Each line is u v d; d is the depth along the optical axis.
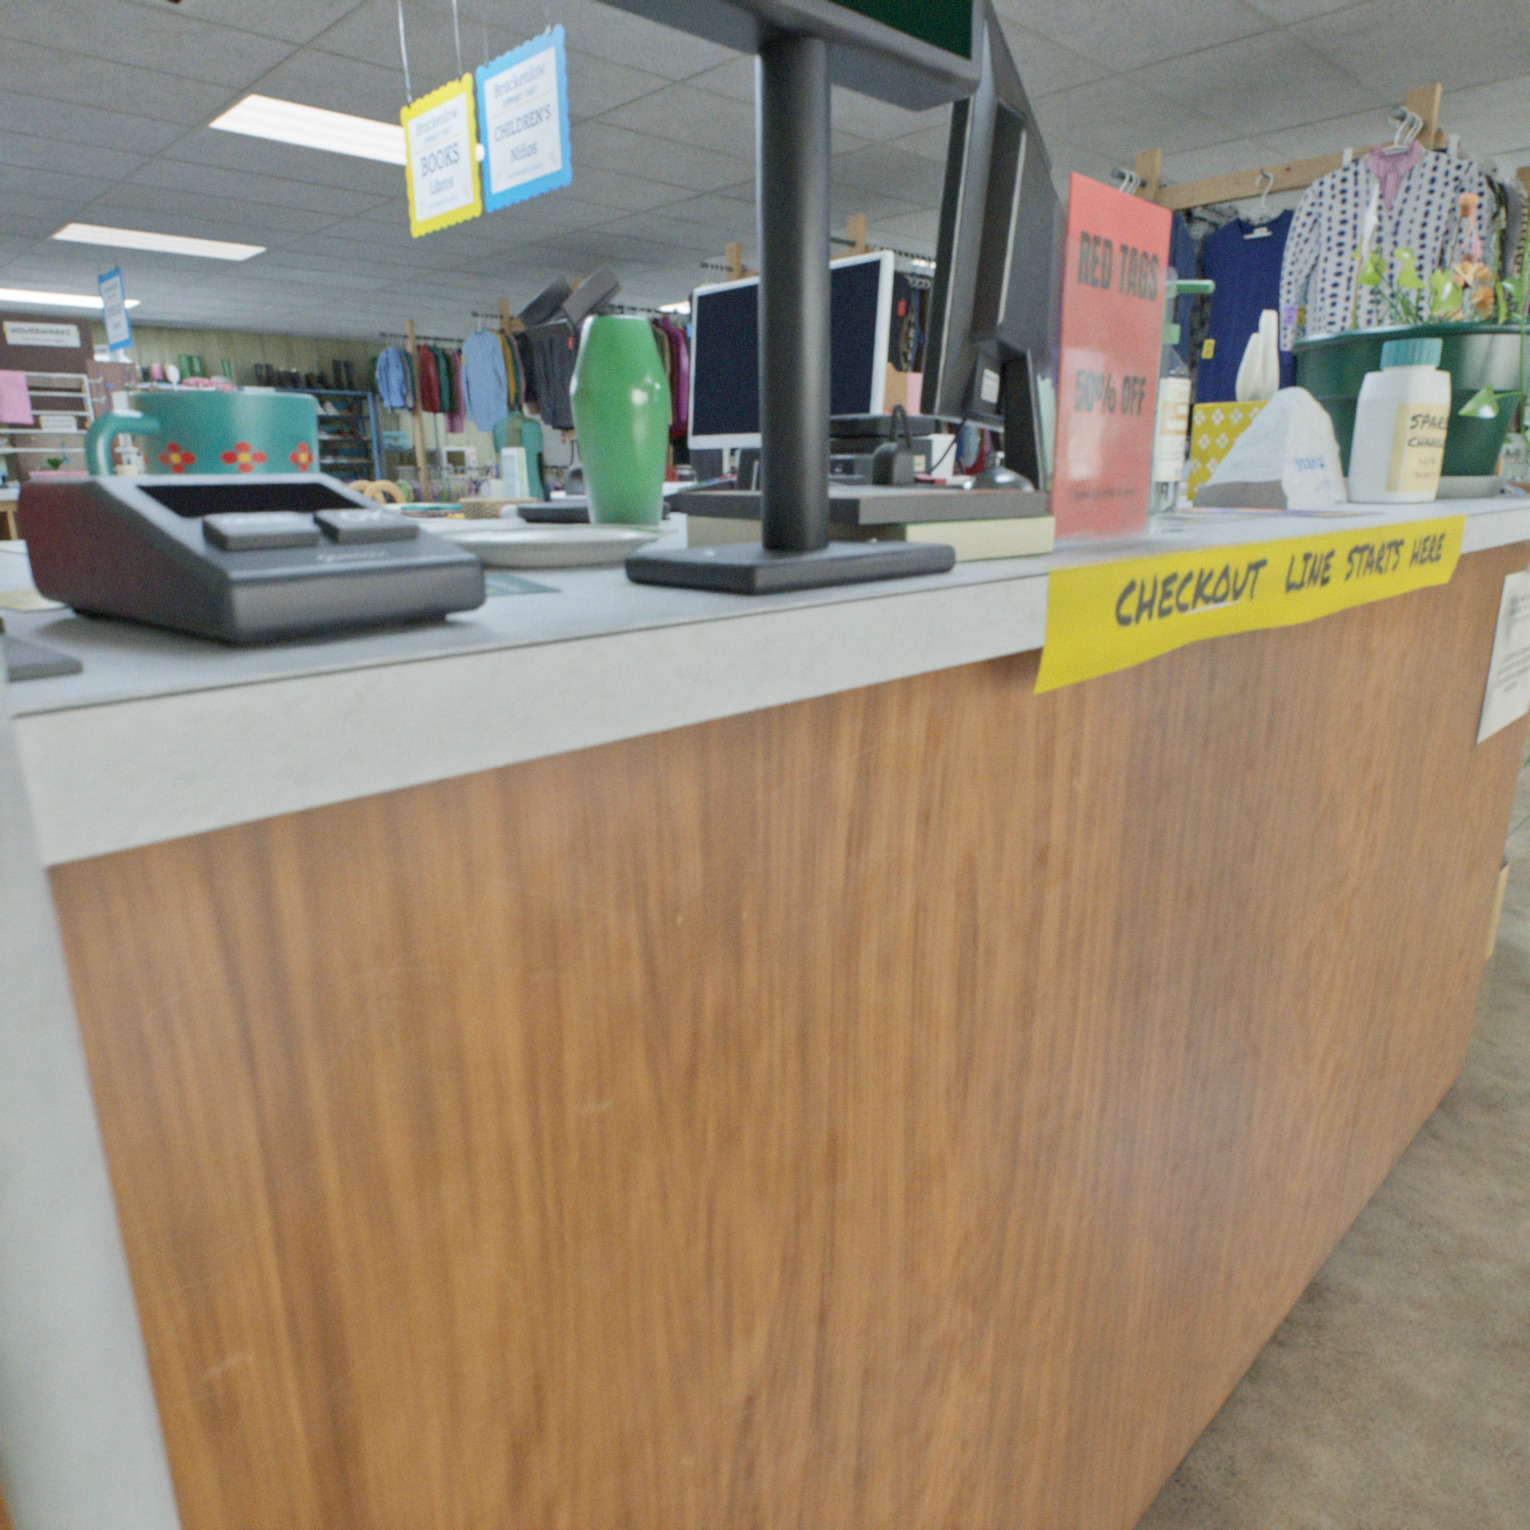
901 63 0.465
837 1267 0.567
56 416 7.402
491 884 0.371
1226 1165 0.986
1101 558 0.588
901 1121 0.584
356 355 12.196
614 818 0.404
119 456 6.344
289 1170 0.338
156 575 0.324
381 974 0.348
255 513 0.352
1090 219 0.623
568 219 6.397
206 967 0.309
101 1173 0.177
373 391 12.098
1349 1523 1.001
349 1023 0.344
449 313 10.118
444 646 0.315
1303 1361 1.182
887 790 0.520
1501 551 1.281
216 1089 0.317
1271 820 0.901
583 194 5.823
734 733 0.440
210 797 0.272
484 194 5.797
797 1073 0.512
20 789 0.158
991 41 0.918
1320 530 0.809
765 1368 0.538
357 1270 0.362
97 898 0.286
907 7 0.457
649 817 0.416
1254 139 4.963
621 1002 0.424
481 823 0.364
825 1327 0.569
